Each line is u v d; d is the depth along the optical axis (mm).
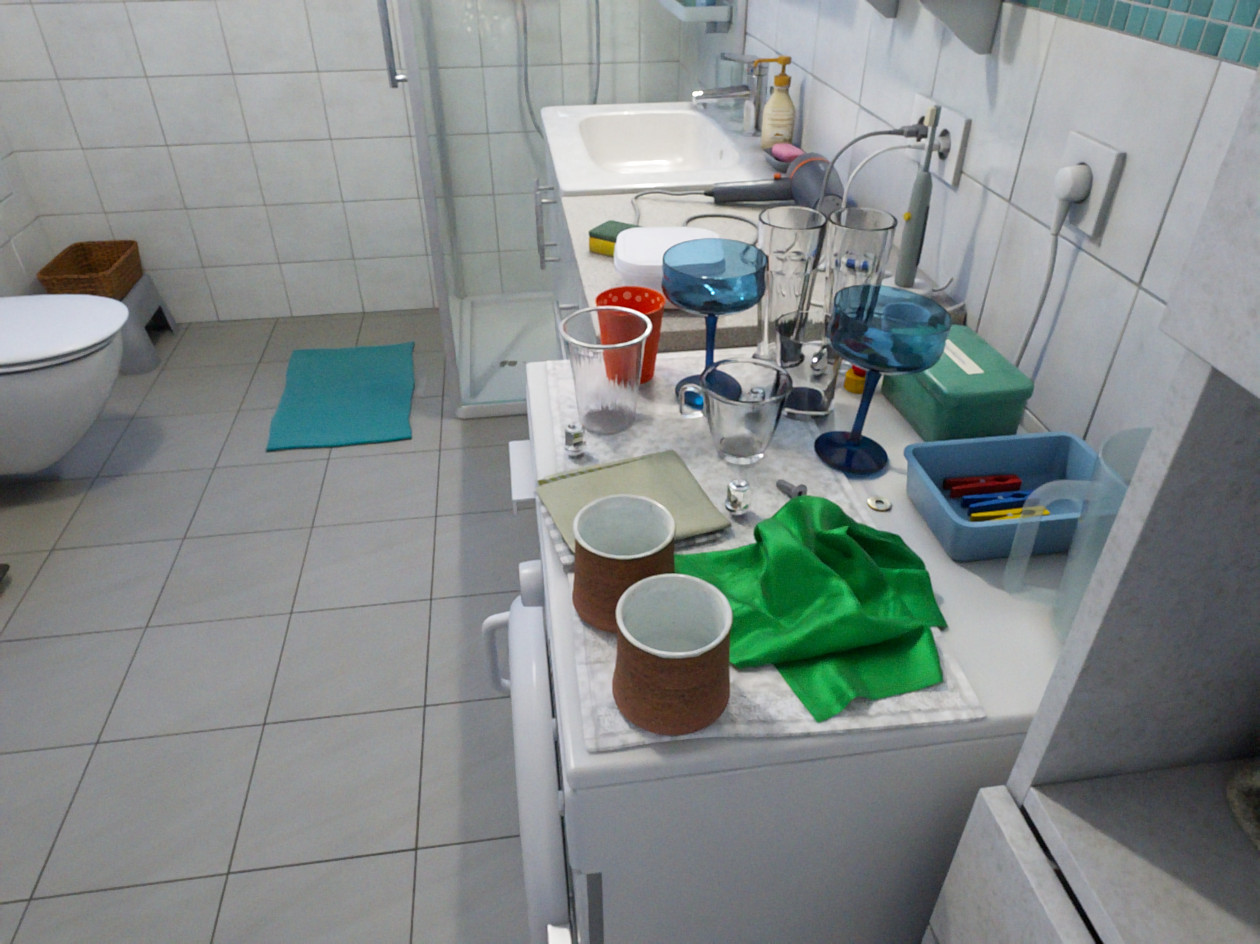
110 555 2070
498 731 1652
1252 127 316
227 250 2973
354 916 1365
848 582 719
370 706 1701
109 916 1365
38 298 2173
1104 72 865
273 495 2264
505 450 2434
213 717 1681
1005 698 641
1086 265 917
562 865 843
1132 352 859
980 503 809
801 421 946
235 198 2881
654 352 997
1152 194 815
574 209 1500
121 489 2287
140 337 2770
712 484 851
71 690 1735
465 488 2288
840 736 614
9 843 1466
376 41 2677
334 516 2192
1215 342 341
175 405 2637
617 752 603
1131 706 503
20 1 2491
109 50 2590
